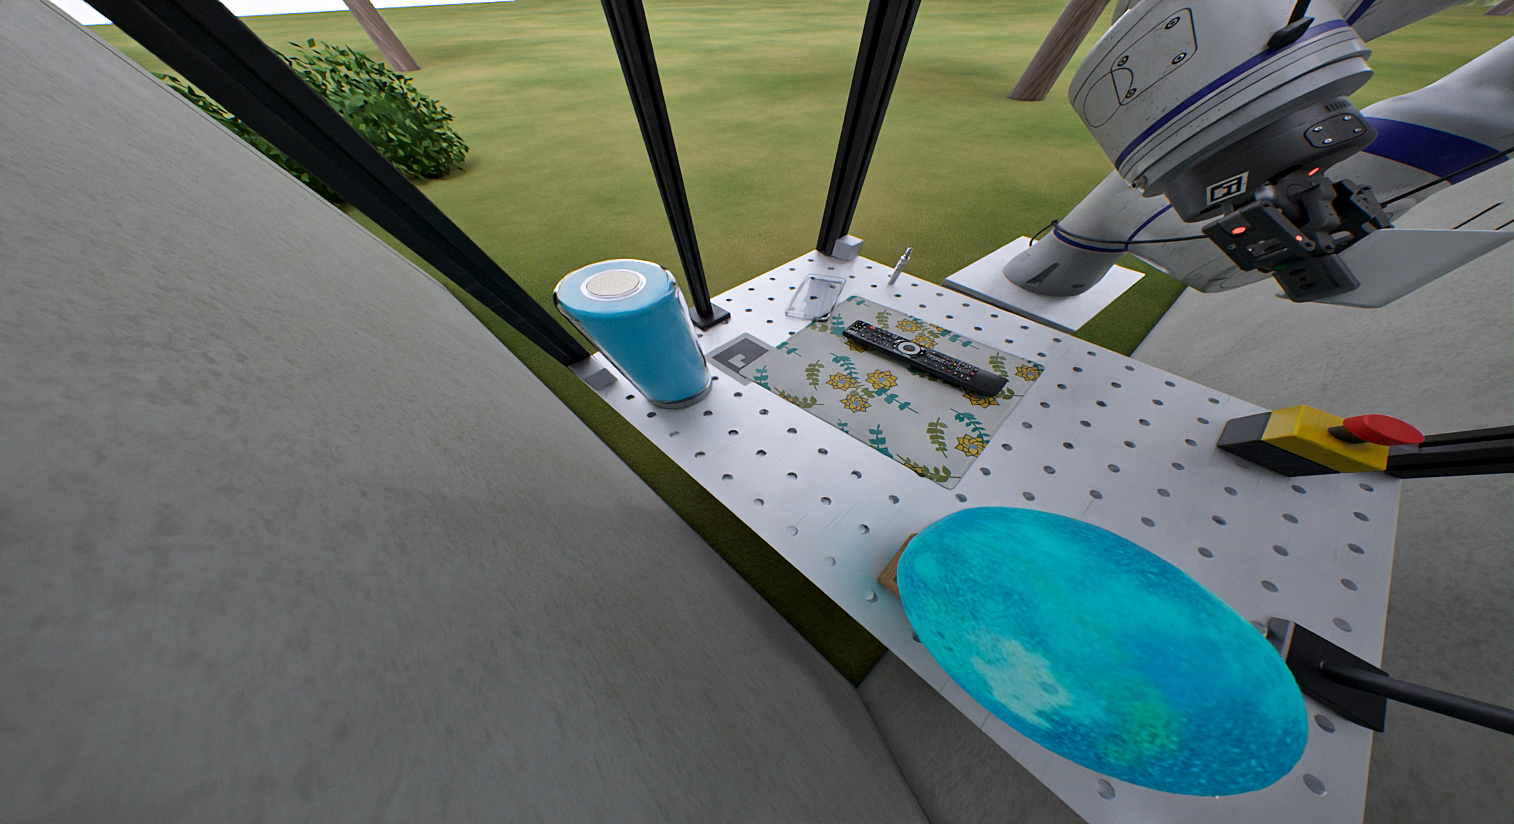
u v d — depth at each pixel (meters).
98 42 0.845
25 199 0.245
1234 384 0.818
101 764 0.093
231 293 0.332
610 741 0.213
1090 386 0.379
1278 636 0.233
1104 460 0.324
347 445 0.269
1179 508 0.295
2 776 0.083
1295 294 0.213
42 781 0.086
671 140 0.243
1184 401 0.365
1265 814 0.190
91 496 0.138
